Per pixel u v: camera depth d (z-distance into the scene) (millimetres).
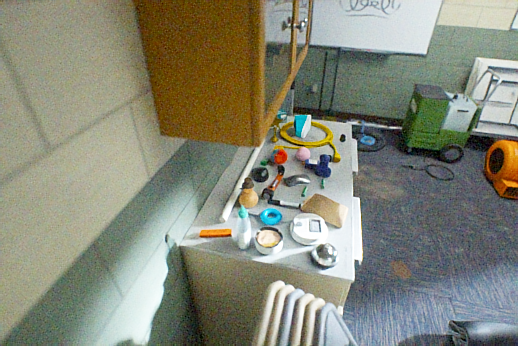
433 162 3052
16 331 417
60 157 453
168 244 857
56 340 494
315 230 951
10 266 397
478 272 1931
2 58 348
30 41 379
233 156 1362
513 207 2482
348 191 1164
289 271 875
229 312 1105
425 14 3005
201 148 994
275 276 905
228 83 608
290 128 1607
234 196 1089
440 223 2309
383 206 2467
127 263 669
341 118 3888
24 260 417
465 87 3322
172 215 856
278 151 1291
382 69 3425
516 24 2868
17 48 364
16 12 355
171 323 955
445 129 2901
